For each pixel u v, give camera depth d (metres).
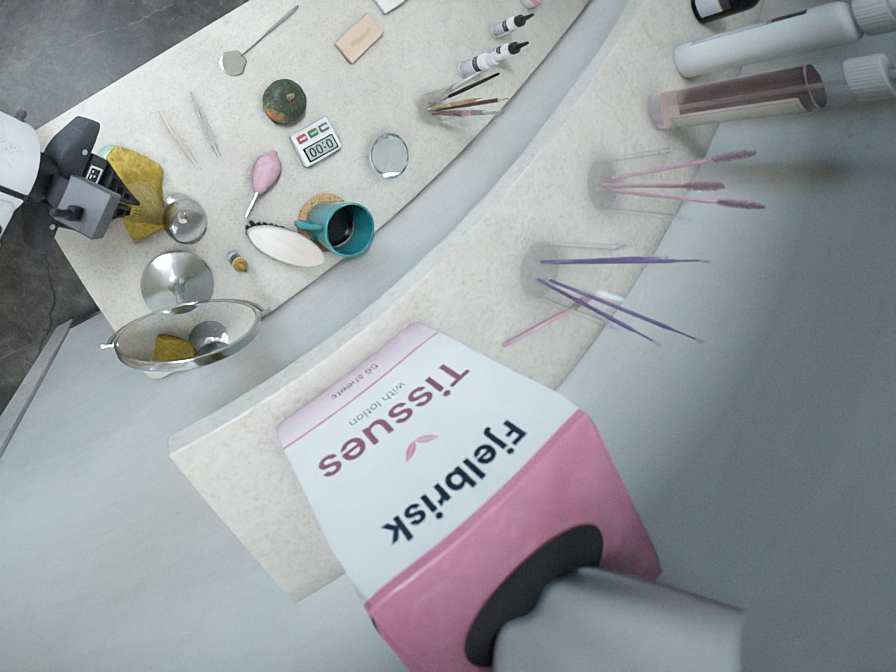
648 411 0.126
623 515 0.070
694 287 0.157
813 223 0.115
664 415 0.117
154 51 1.496
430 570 0.073
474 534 0.076
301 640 0.128
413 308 0.207
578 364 0.186
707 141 0.224
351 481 0.124
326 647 0.119
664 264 0.189
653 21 0.256
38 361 0.960
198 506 0.280
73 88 1.464
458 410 0.124
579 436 0.082
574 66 0.584
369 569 0.083
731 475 0.076
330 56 0.703
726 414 0.095
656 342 0.106
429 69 0.696
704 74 0.242
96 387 0.673
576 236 0.212
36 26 1.523
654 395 0.130
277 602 0.158
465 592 0.069
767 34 0.165
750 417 0.086
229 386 0.471
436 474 0.103
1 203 0.310
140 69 0.699
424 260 0.229
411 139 0.664
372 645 0.110
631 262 0.151
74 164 0.390
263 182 0.614
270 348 0.510
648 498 0.094
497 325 0.200
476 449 0.102
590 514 0.072
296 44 0.709
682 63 0.237
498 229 0.217
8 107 1.447
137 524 0.285
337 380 0.197
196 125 0.675
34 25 1.524
